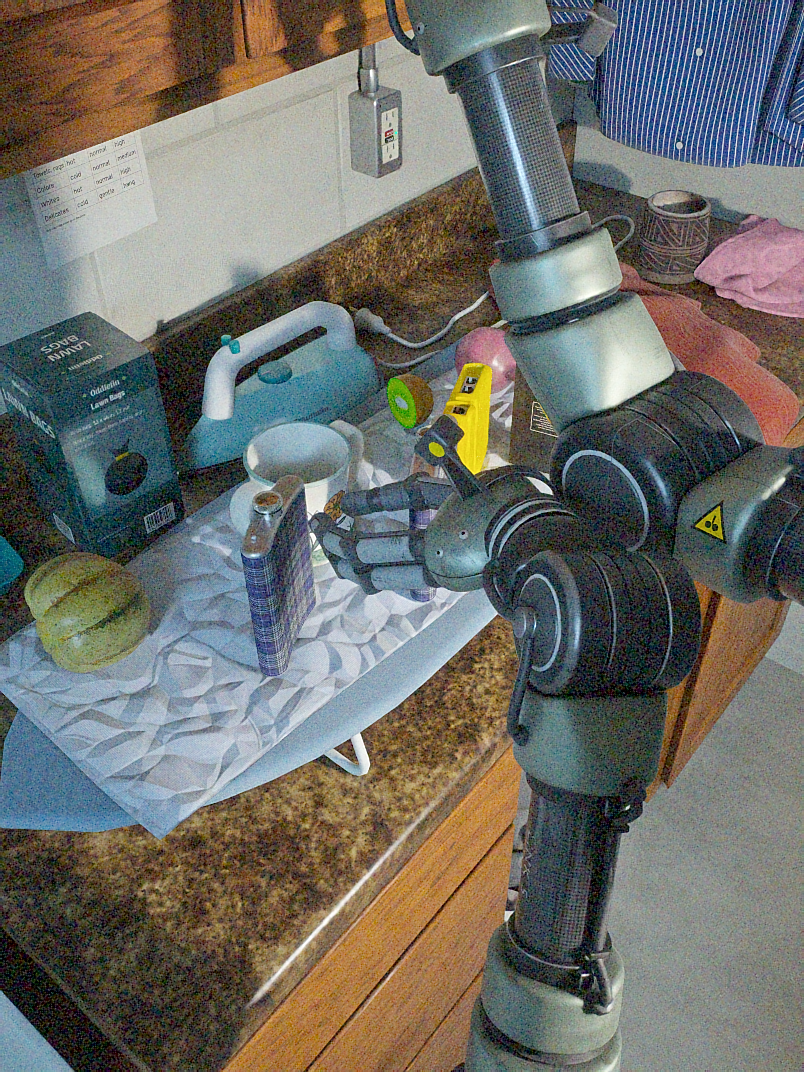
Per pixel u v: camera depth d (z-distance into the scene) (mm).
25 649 821
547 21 558
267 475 905
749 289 1443
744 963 1655
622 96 1453
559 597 477
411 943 986
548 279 580
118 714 769
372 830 818
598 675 478
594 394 584
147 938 753
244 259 1289
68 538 1083
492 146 575
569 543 539
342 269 1416
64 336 997
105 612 753
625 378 587
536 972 527
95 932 757
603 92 1476
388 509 696
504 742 905
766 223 1488
